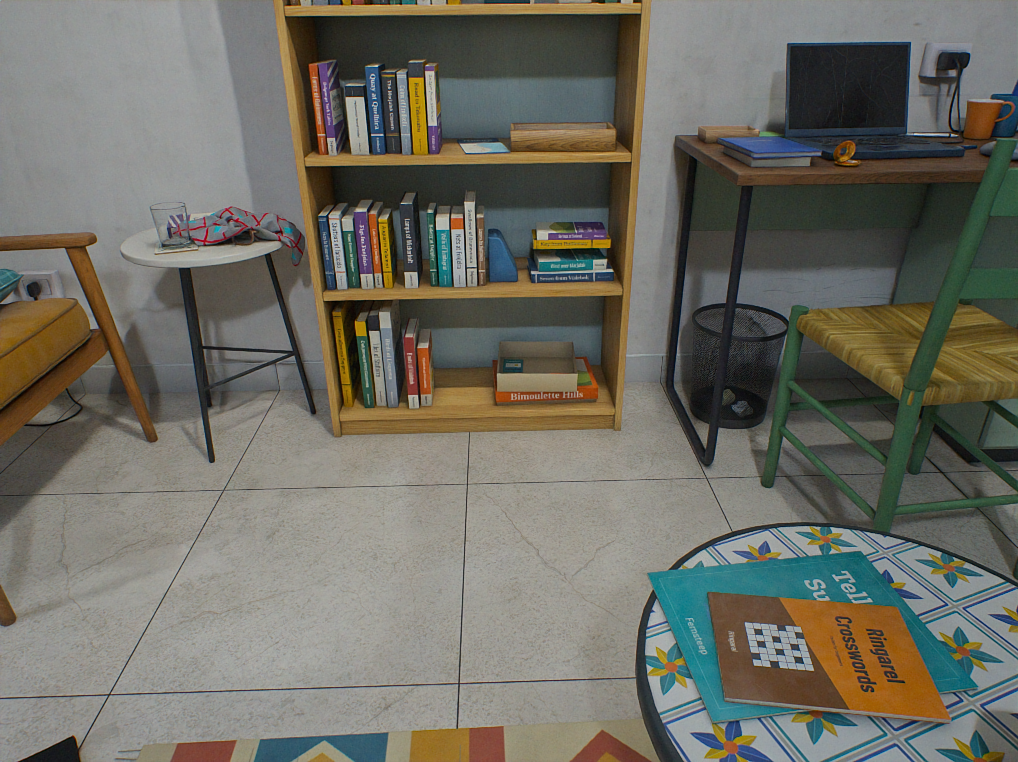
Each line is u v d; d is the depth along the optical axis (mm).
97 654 1307
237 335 2165
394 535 1604
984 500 1362
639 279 2127
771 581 857
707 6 1804
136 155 1921
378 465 1857
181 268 1690
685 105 1909
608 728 1159
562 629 1353
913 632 785
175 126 1891
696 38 1836
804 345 2244
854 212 1987
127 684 1248
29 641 1336
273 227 1769
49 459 1894
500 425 1997
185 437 1989
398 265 1999
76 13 1765
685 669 748
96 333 1769
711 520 1644
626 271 1792
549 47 1816
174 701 1216
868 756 658
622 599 1422
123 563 1527
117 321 2132
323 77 1595
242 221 1740
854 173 1453
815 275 2139
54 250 2030
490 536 1599
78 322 1655
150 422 1945
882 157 1575
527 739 1142
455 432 2002
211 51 1813
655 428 2015
